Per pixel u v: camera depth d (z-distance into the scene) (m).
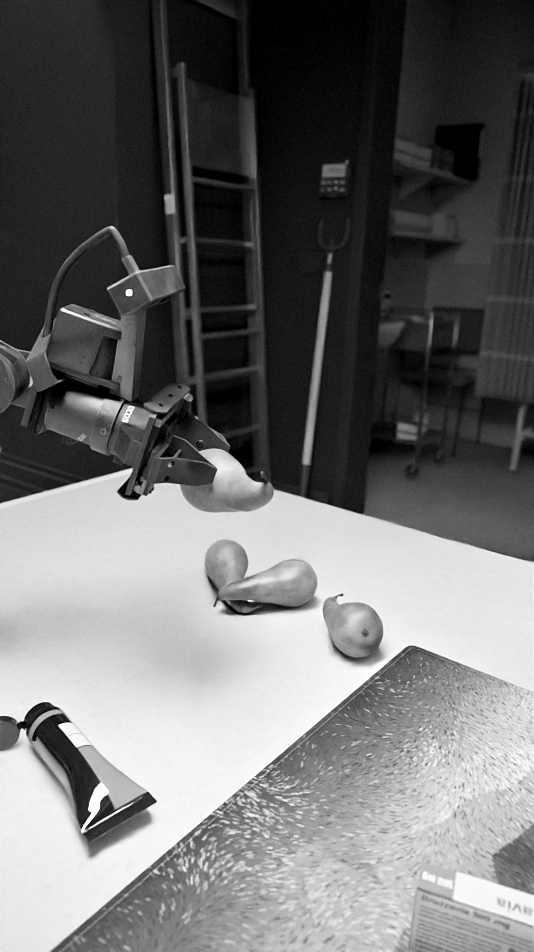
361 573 1.008
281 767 0.616
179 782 0.595
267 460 2.829
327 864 0.519
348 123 2.462
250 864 0.516
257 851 0.528
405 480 3.798
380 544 1.115
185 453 0.618
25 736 0.644
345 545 1.106
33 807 0.563
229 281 2.792
